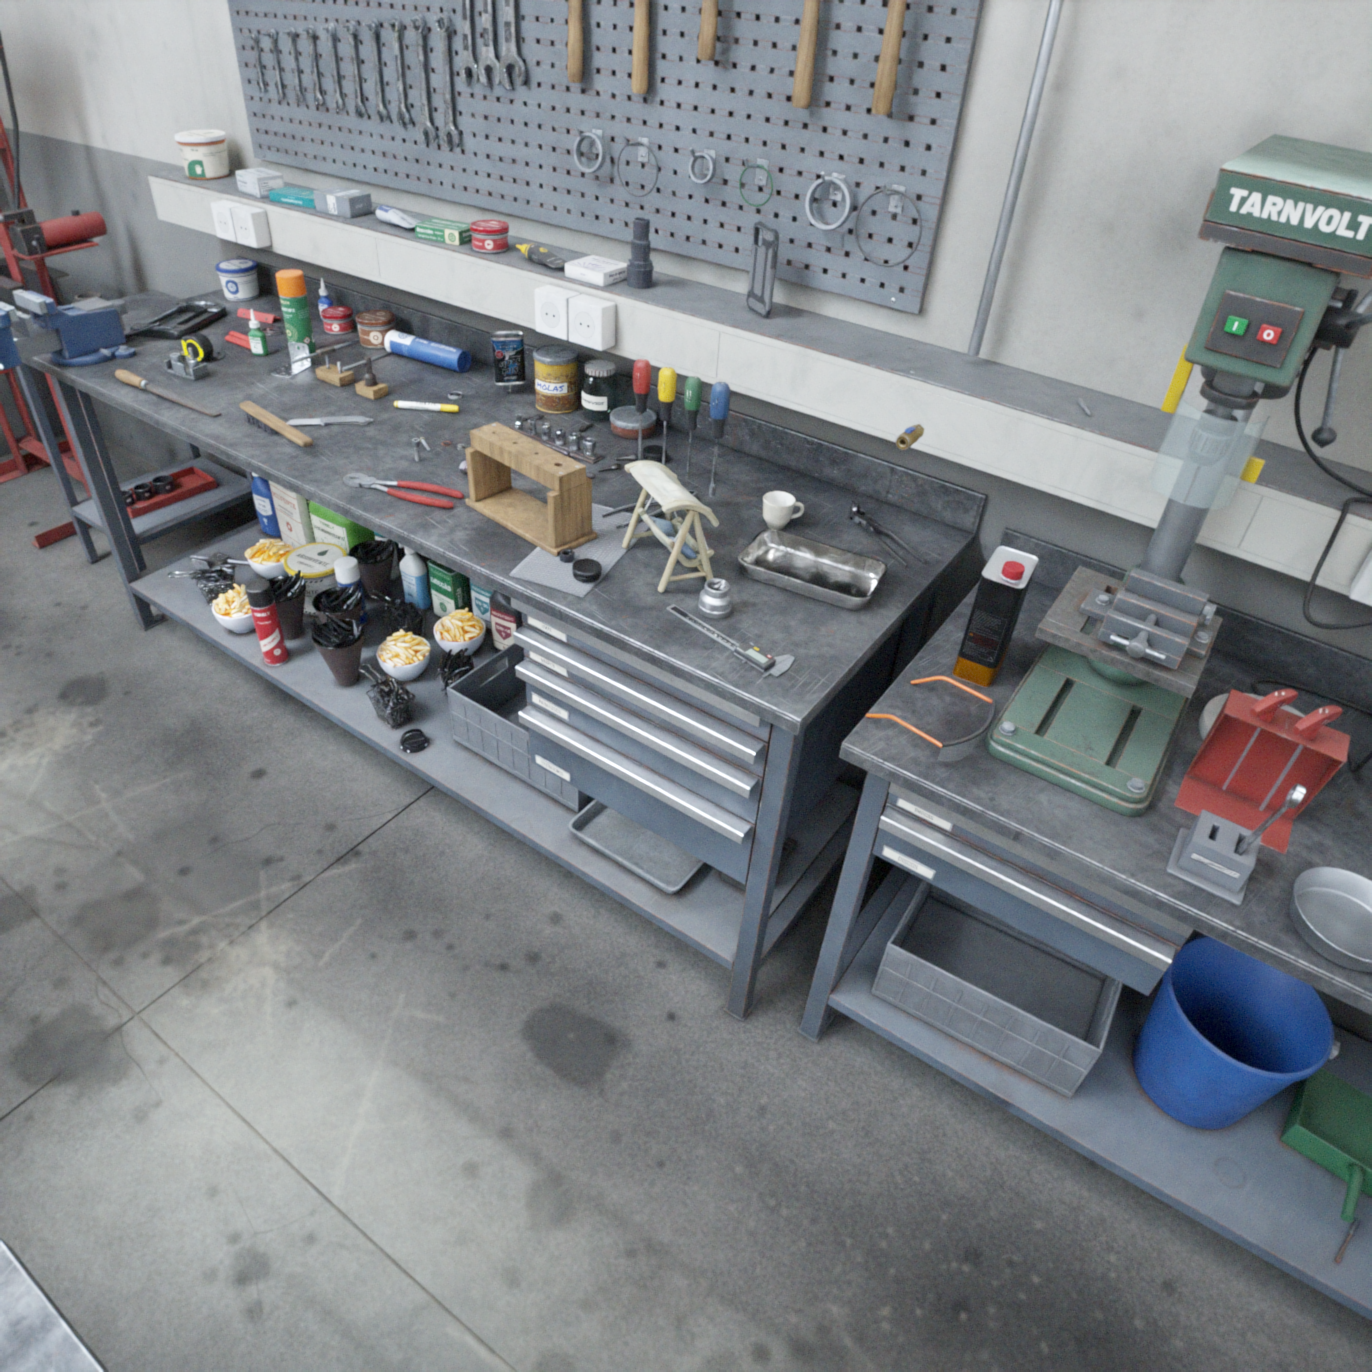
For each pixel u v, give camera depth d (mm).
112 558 3155
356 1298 1498
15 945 1966
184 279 2906
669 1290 1540
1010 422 1459
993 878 1369
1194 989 1724
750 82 1574
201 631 2588
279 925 2057
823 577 1616
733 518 1763
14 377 3403
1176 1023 1541
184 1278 1498
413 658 2409
